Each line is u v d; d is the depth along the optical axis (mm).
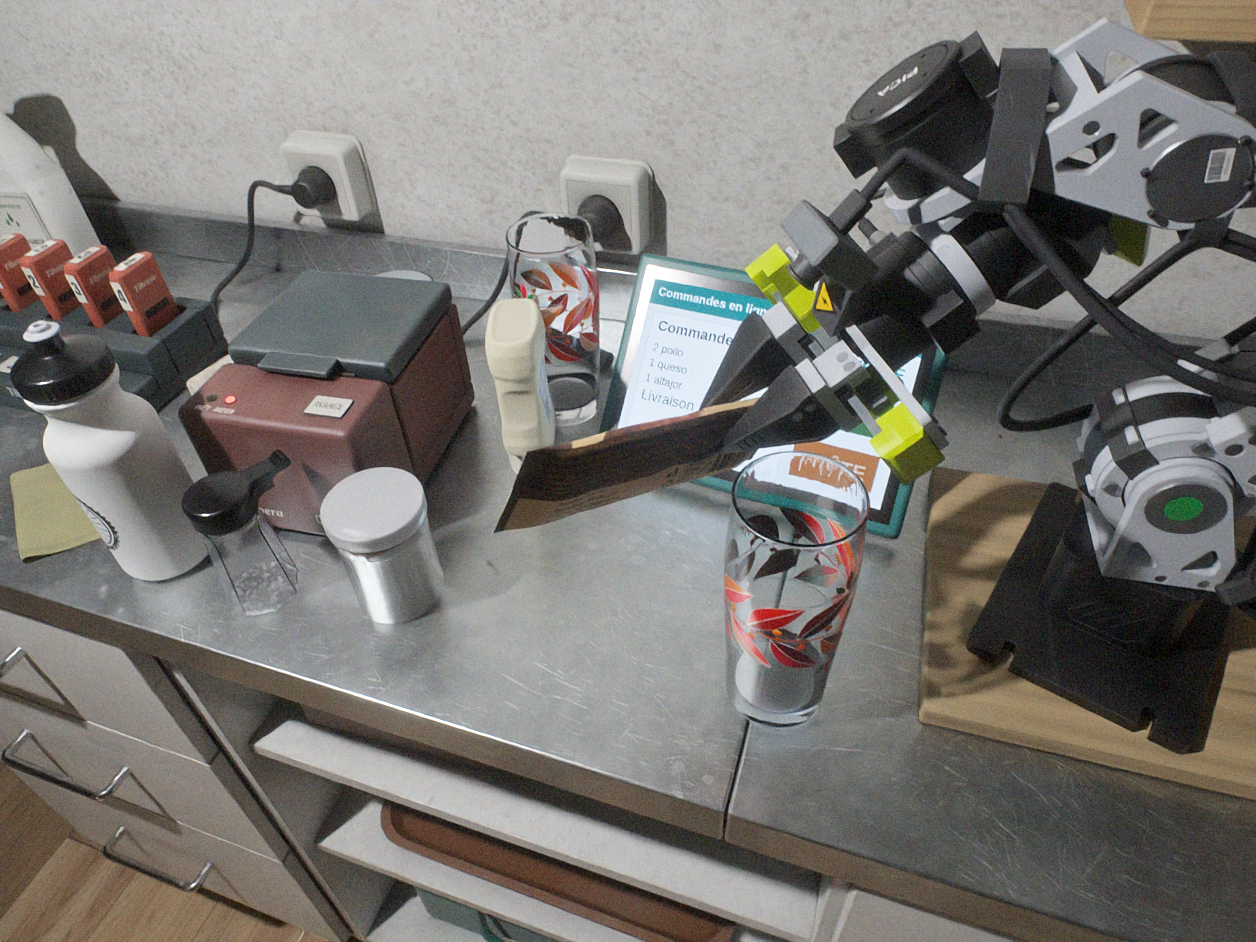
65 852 1404
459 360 742
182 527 626
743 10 667
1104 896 442
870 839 471
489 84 782
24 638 758
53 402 531
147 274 798
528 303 647
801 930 682
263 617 614
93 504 583
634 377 694
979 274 396
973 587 576
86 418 551
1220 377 446
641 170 773
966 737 513
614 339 859
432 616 606
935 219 388
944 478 656
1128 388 477
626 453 408
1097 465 471
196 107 917
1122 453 450
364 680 569
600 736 528
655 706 541
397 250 925
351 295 696
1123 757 483
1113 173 347
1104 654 521
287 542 670
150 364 792
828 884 598
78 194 1073
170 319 834
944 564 592
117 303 837
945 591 575
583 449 389
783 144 725
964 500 638
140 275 791
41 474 743
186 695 766
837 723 525
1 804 1475
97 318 822
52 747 987
